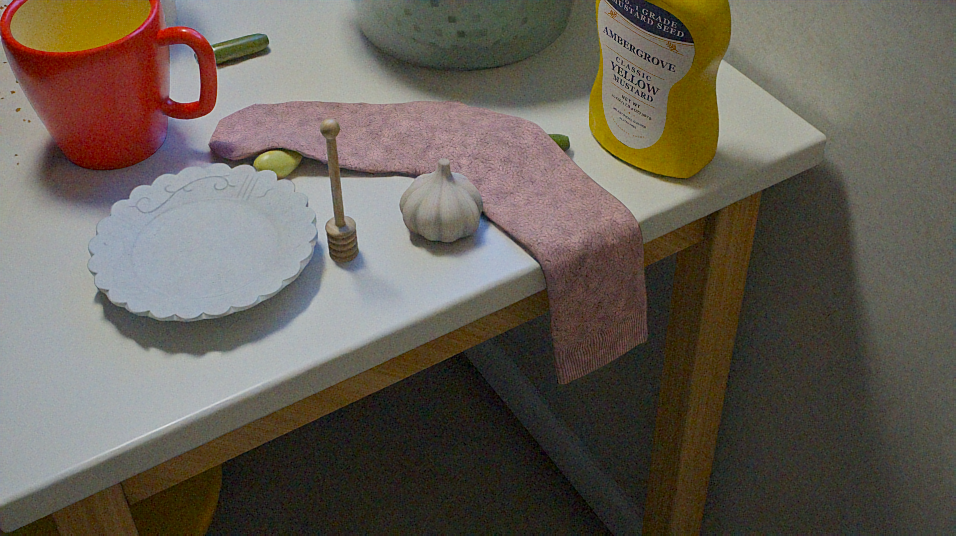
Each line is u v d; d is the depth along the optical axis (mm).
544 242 818
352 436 1668
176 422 727
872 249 933
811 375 1066
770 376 1123
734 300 1034
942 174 841
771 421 1150
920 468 983
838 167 931
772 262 1053
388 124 909
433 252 828
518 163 868
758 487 1218
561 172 865
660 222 861
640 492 1464
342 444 1659
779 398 1124
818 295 1014
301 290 804
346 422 1686
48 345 774
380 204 864
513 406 1681
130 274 795
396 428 1677
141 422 727
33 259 831
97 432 723
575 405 1534
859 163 909
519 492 1596
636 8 803
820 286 1007
